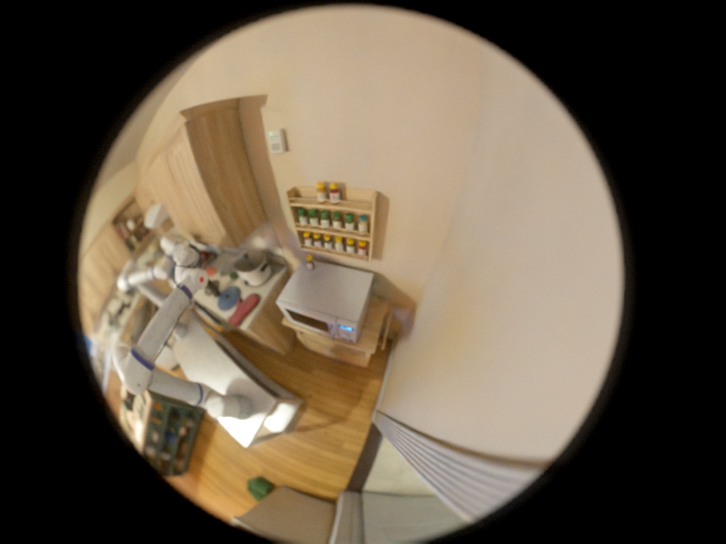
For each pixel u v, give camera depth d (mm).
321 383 1560
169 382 394
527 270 184
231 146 556
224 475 618
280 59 249
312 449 1085
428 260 906
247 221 871
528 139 123
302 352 1781
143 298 1266
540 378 98
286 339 1645
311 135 564
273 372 1613
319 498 667
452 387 331
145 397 444
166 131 240
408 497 612
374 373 1621
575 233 75
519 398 118
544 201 131
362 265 1115
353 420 1305
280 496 536
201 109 273
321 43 193
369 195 729
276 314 1400
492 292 291
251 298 1138
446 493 91
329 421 1297
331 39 176
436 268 829
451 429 239
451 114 344
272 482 738
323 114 478
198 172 460
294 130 553
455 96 280
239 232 835
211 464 665
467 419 210
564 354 72
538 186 138
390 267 1048
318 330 1079
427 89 300
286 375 1601
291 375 1605
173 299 452
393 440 500
